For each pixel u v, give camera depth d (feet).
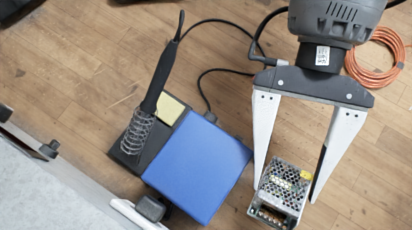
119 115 1.836
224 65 1.913
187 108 1.804
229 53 1.933
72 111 1.844
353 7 1.141
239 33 1.967
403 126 1.813
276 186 1.428
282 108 1.843
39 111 1.844
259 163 1.429
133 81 1.889
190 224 1.683
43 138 1.804
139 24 1.985
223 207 1.704
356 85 1.296
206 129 1.528
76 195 1.112
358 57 1.922
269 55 1.928
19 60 1.926
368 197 1.715
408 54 1.925
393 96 1.858
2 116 1.557
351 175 1.745
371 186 1.730
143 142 1.755
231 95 1.865
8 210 1.100
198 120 1.540
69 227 1.085
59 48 1.945
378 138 1.796
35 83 1.888
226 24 1.983
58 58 1.928
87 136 1.806
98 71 1.906
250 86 1.878
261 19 1.991
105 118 1.832
